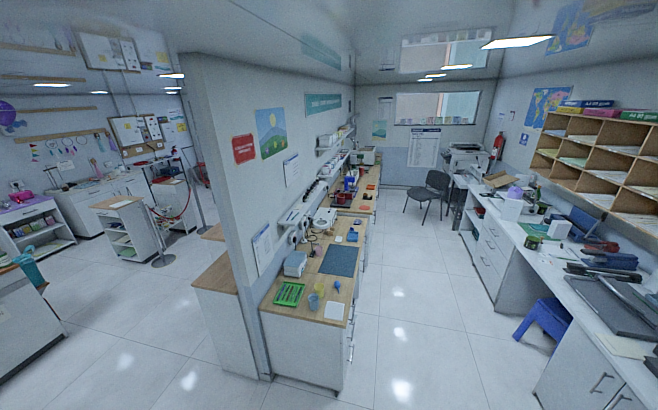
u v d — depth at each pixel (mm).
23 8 464
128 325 2366
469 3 528
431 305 2459
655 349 1131
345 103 4000
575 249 1897
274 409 1684
